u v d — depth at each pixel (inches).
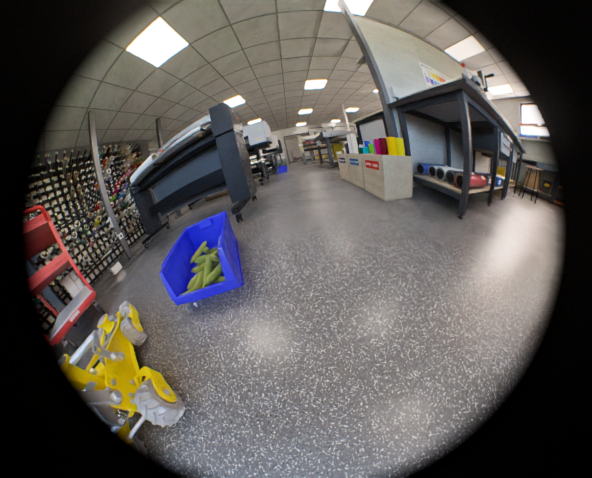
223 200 95.92
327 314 14.61
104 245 42.63
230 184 47.85
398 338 8.85
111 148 37.15
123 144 48.74
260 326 14.52
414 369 5.04
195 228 29.94
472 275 8.56
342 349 10.23
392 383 4.97
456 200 28.30
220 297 19.45
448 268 12.39
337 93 126.48
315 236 30.04
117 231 37.84
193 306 17.70
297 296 17.99
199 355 10.04
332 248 25.40
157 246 49.00
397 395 3.67
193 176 55.11
